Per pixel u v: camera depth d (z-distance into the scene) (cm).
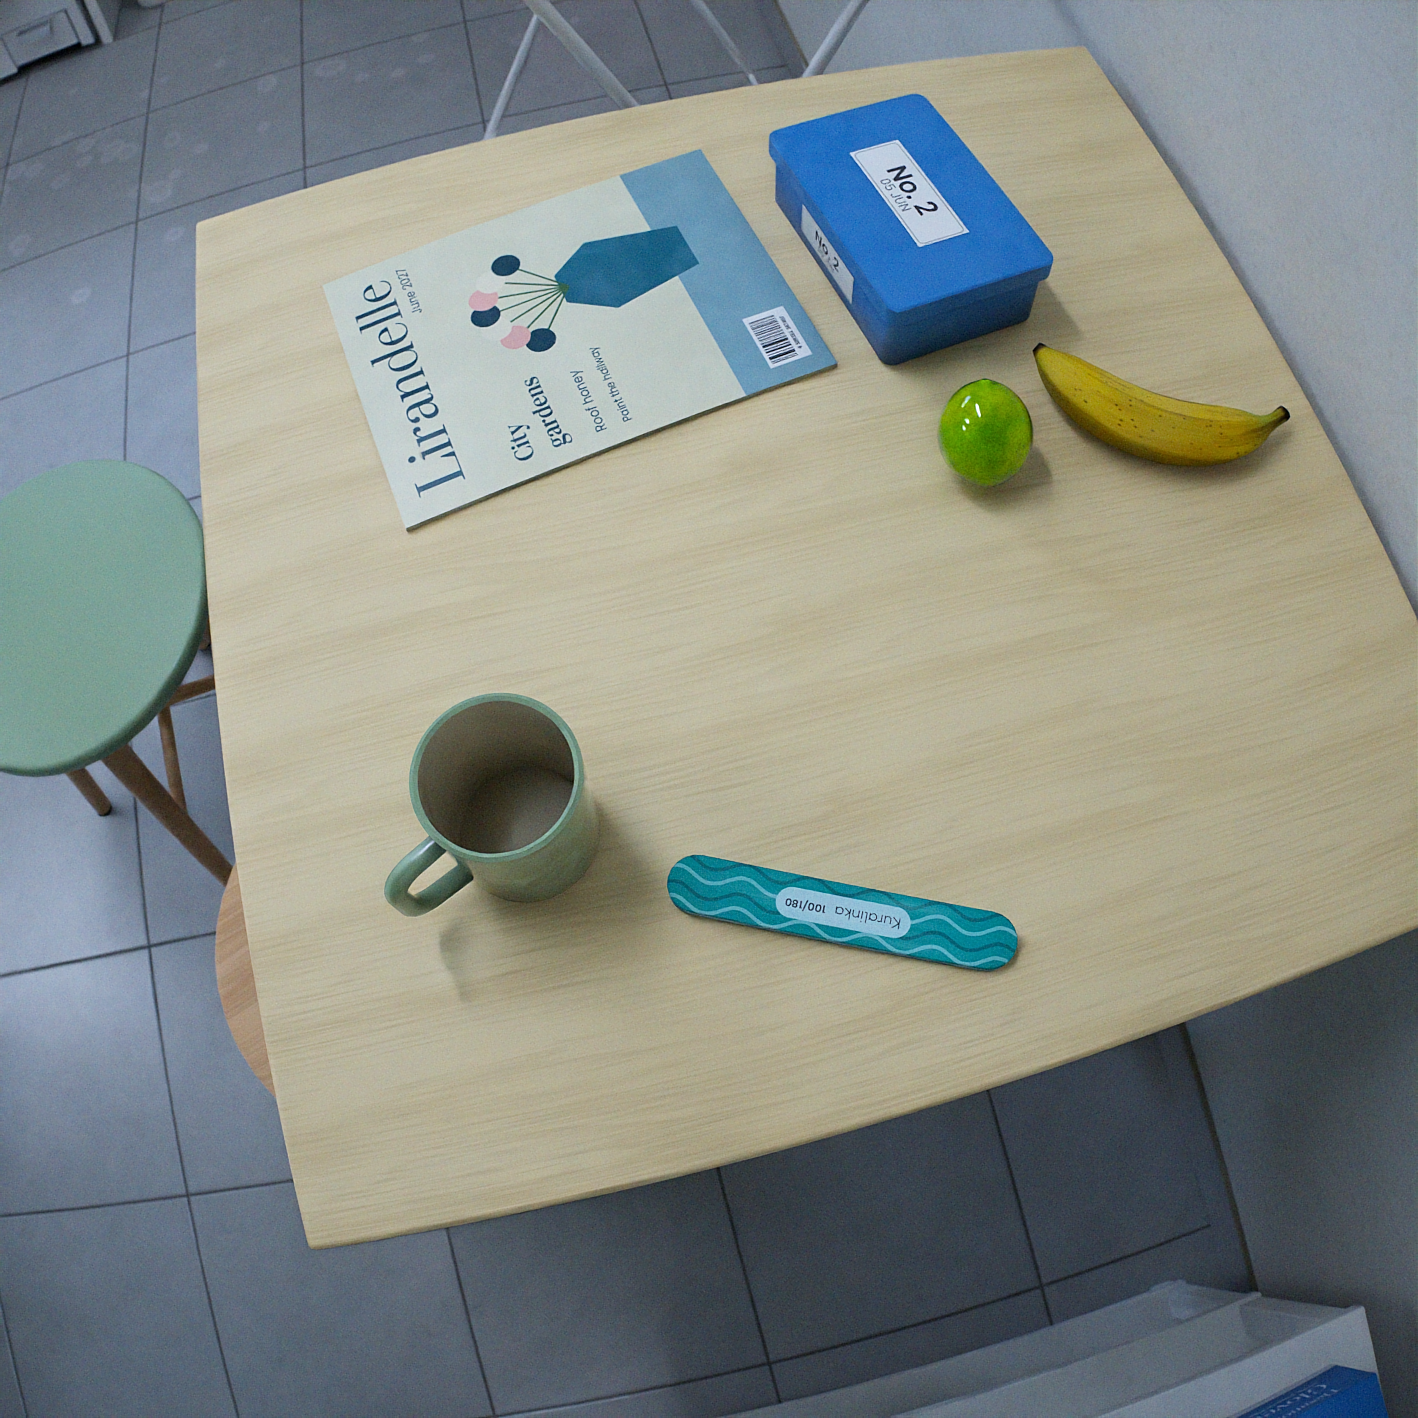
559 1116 58.9
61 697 99.3
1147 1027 60.0
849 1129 58.7
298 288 78.8
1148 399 69.7
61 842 140.9
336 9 199.9
